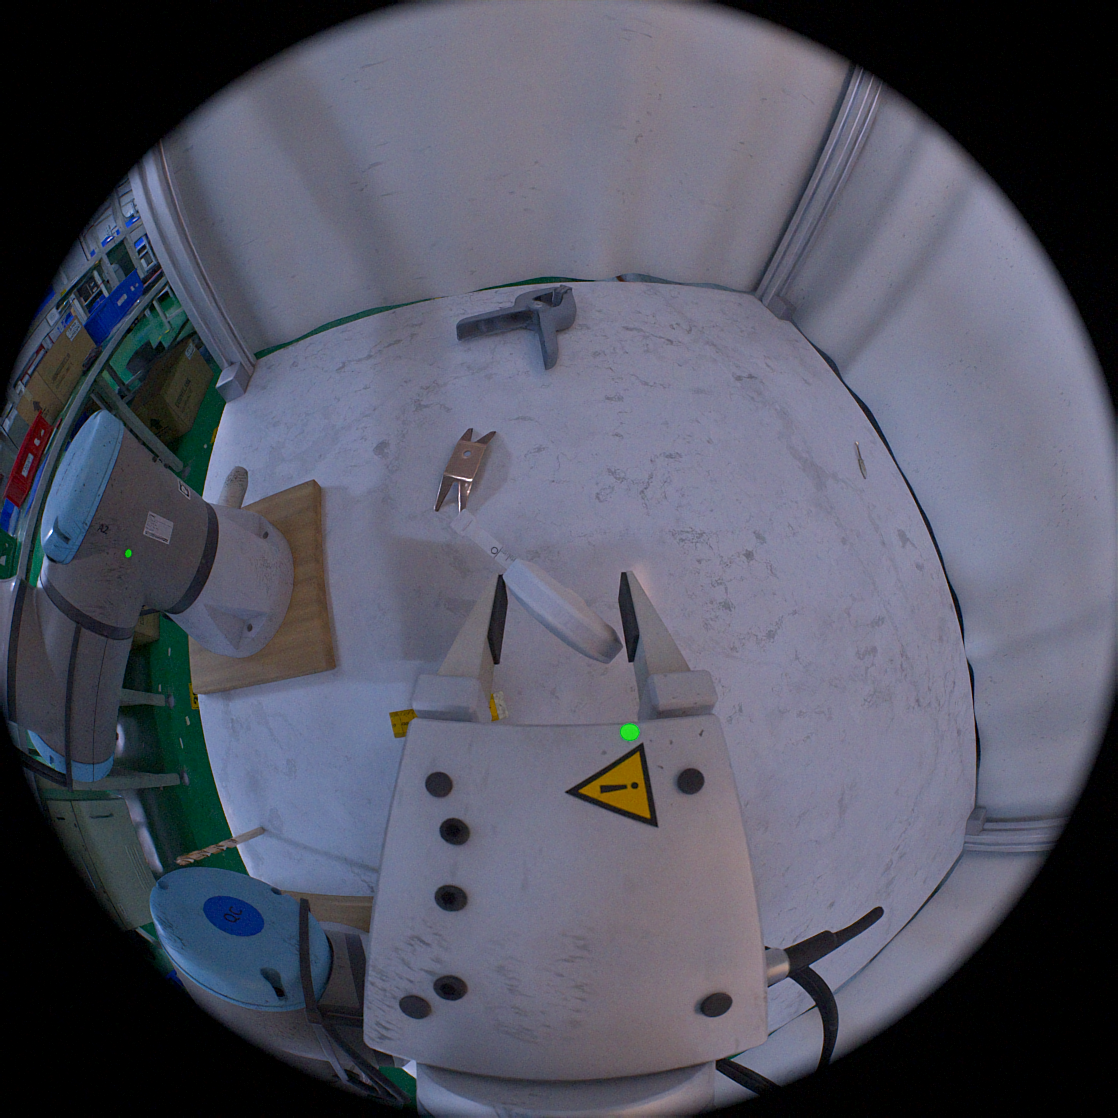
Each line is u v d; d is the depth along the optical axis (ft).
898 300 0.930
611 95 0.543
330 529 0.942
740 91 0.405
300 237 0.818
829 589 1.023
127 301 1.399
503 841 0.188
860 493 1.204
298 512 0.889
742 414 1.255
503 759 0.239
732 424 1.225
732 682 0.893
